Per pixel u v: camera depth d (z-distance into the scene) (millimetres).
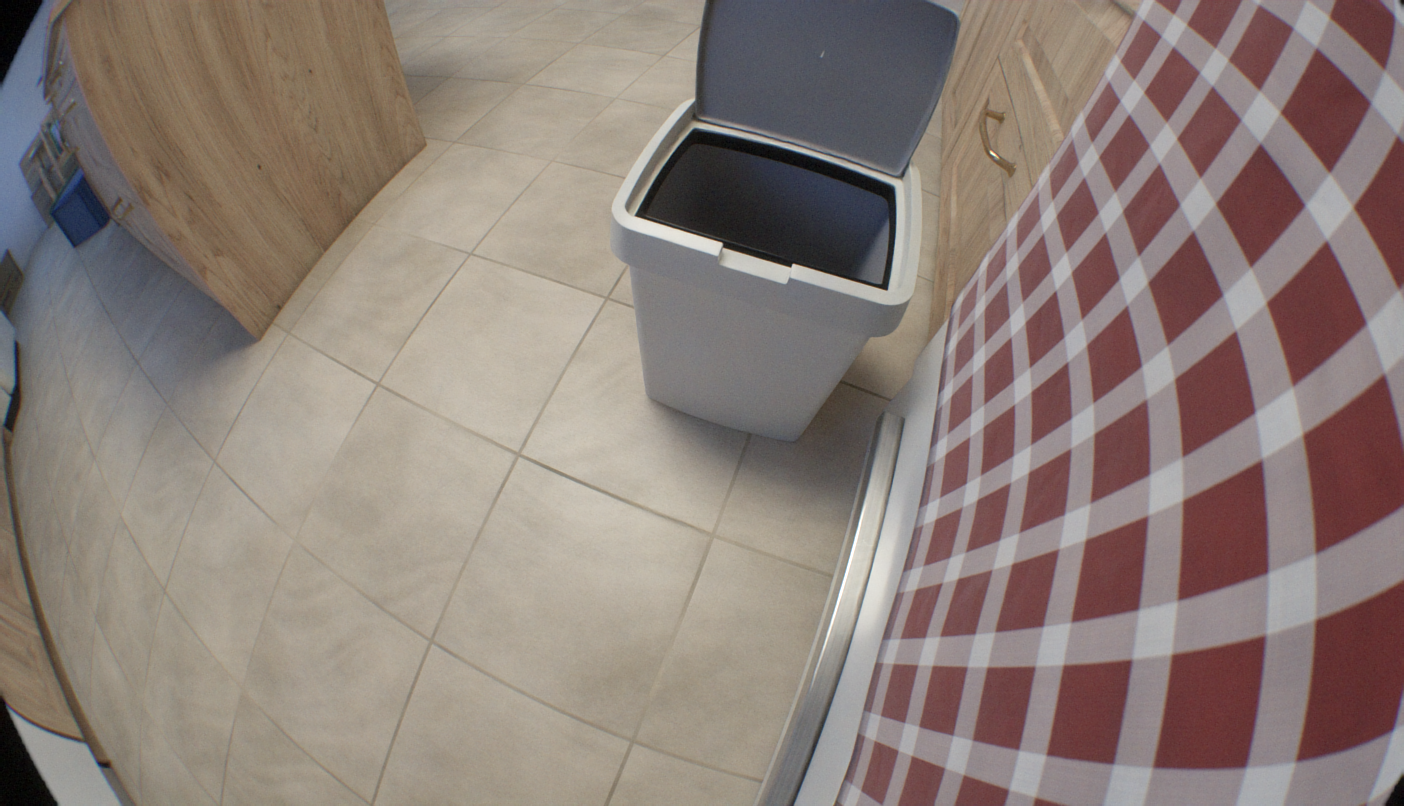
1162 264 103
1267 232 60
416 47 1298
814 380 560
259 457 613
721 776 510
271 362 696
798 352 515
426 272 820
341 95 678
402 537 604
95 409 543
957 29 358
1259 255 64
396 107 843
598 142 1030
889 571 402
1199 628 56
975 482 197
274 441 631
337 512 602
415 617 556
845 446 744
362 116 762
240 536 544
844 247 636
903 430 519
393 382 712
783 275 415
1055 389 157
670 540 655
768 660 591
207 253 519
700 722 544
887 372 814
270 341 716
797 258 685
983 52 784
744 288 427
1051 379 161
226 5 310
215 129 431
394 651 527
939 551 201
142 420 578
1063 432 143
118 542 442
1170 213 99
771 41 434
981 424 208
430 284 808
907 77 424
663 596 618
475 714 509
